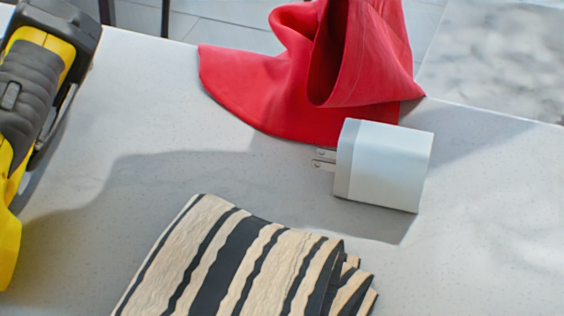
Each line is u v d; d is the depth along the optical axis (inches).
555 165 23.95
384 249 21.34
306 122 24.53
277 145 24.19
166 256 19.57
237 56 26.92
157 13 94.58
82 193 22.48
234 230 20.49
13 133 20.32
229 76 26.15
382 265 20.94
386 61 23.85
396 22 25.77
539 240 21.75
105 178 22.94
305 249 20.22
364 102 24.06
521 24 43.96
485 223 22.15
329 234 21.67
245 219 21.02
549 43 42.72
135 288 18.88
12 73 21.23
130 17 93.79
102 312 19.58
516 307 20.10
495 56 41.70
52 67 22.04
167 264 19.40
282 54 29.38
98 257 20.83
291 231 21.16
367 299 19.60
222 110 25.30
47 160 23.40
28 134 20.65
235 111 25.14
